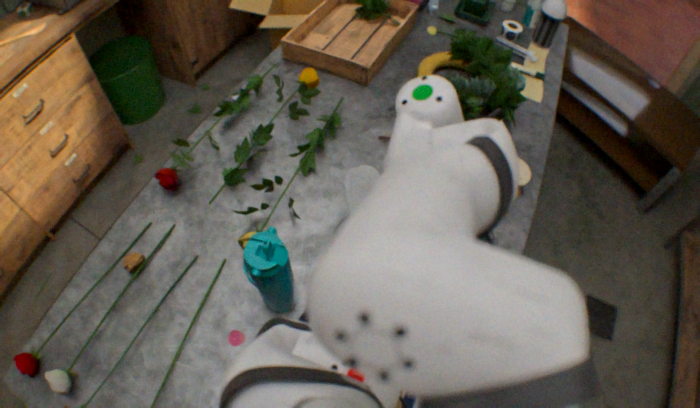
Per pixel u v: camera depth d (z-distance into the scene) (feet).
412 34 4.230
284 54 3.891
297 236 2.863
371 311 0.532
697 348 4.443
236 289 2.637
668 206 6.623
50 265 5.760
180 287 2.629
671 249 6.103
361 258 0.560
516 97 3.222
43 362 2.264
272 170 3.173
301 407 1.008
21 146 4.714
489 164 0.990
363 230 0.608
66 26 4.588
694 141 5.654
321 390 1.048
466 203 0.834
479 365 0.502
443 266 0.543
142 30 7.241
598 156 7.239
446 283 0.528
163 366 2.331
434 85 1.435
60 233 6.094
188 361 2.360
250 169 3.176
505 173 1.008
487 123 1.253
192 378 2.303
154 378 2.284
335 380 1.094
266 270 1.992
